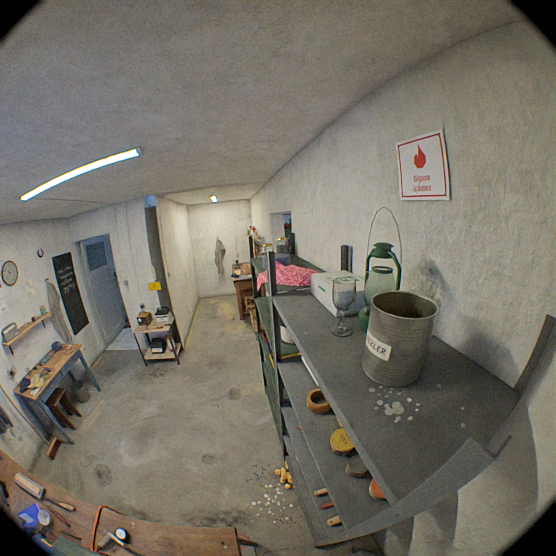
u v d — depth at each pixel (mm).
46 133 331
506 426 183
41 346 1359
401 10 124
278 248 1700
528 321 200
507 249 256
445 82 258
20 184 513
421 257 541
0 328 731
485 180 278
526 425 124
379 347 363
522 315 218
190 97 548
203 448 1452
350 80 486
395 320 328
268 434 1651
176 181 1958
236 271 4400
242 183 2686
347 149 822
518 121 128
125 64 260
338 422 622
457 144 320
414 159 477
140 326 2616
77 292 2353
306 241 1548
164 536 266
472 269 363
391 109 494
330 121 860
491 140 221
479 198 309
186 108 621
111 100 390
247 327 3803
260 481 1147
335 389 378
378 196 697
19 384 775
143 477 989
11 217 845
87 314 2565
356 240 900
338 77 478
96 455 1006
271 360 1497
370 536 507
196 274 5154
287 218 9012
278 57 387
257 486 1099
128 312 2755
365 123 649
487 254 314
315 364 465
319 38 295
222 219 4962
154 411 1820
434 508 260
